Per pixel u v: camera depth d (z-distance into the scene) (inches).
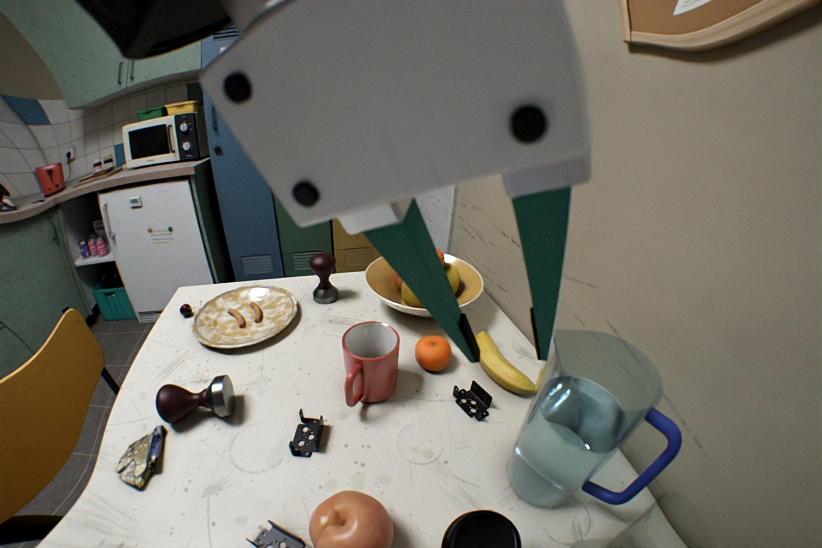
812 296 5.38
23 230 32.72
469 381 18.59
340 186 2.43
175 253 56.58
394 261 4.19
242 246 65.53
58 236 43.18
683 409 10.65
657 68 9.82
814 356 5.43
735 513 6.89
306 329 22.20
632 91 11.87
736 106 6.37
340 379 18.21
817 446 5.56
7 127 42.33
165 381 16.44
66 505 23.93
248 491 11.66
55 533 7.43
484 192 27.66
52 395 12.76
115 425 12.70
